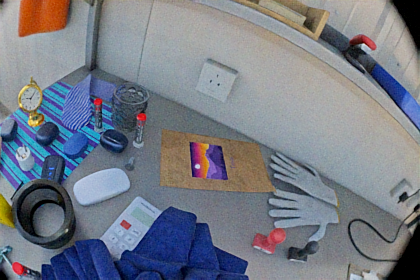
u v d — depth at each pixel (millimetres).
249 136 615
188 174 449
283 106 522
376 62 332
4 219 206
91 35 527
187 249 302
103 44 591
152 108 568
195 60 533
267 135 591
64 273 218
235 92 549
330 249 391
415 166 417
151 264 256
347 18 333
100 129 451
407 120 214
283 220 418
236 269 320
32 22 446
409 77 319
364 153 493
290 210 442
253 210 429
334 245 402
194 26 476
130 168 409
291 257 347
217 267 295
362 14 308
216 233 370
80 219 307
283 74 472
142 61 586
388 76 267
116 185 361
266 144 610
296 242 391
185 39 505
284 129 559
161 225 322
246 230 389
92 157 405
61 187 279
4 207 209
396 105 222
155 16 488
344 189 566
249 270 327
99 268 225
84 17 547
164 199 392
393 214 560
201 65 536
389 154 452
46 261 229
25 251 220
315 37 232
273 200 450
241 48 472
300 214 440
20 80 910
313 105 486
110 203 350
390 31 290
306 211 449
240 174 491
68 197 274
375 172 508
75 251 246
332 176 585
